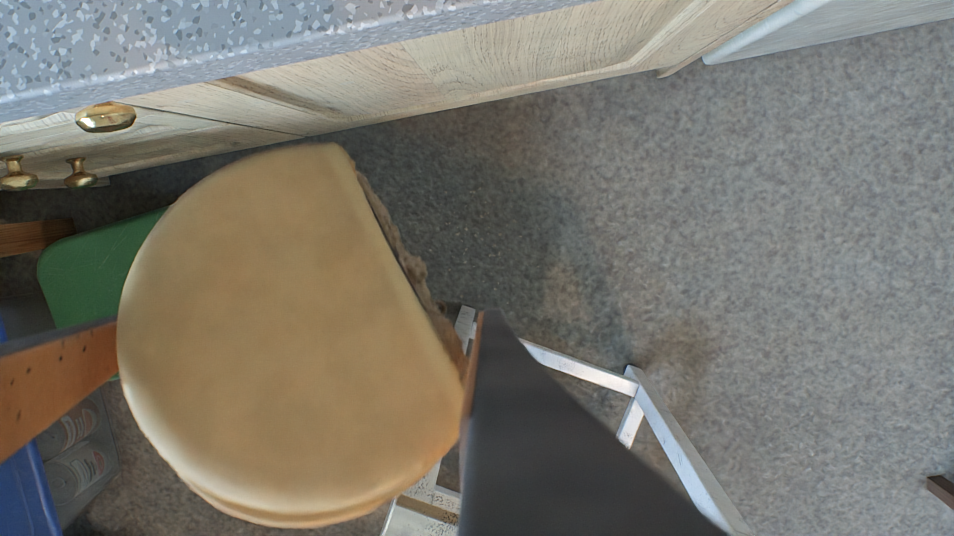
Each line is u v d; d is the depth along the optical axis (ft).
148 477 4.202
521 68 2.446
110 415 4.157
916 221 3.751
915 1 2.591
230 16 0.870
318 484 0.376
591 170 3.802
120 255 3.257
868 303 3.828
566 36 1.984
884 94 3.666
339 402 0.390
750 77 3.689
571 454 0.193
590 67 2.772
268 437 0.384
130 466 4.198
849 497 3.993
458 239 3.895
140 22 0.877
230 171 0.445
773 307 3.858
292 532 4.205
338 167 0.448
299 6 0.864
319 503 0.377
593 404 3.992
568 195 3.828
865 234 3.775
